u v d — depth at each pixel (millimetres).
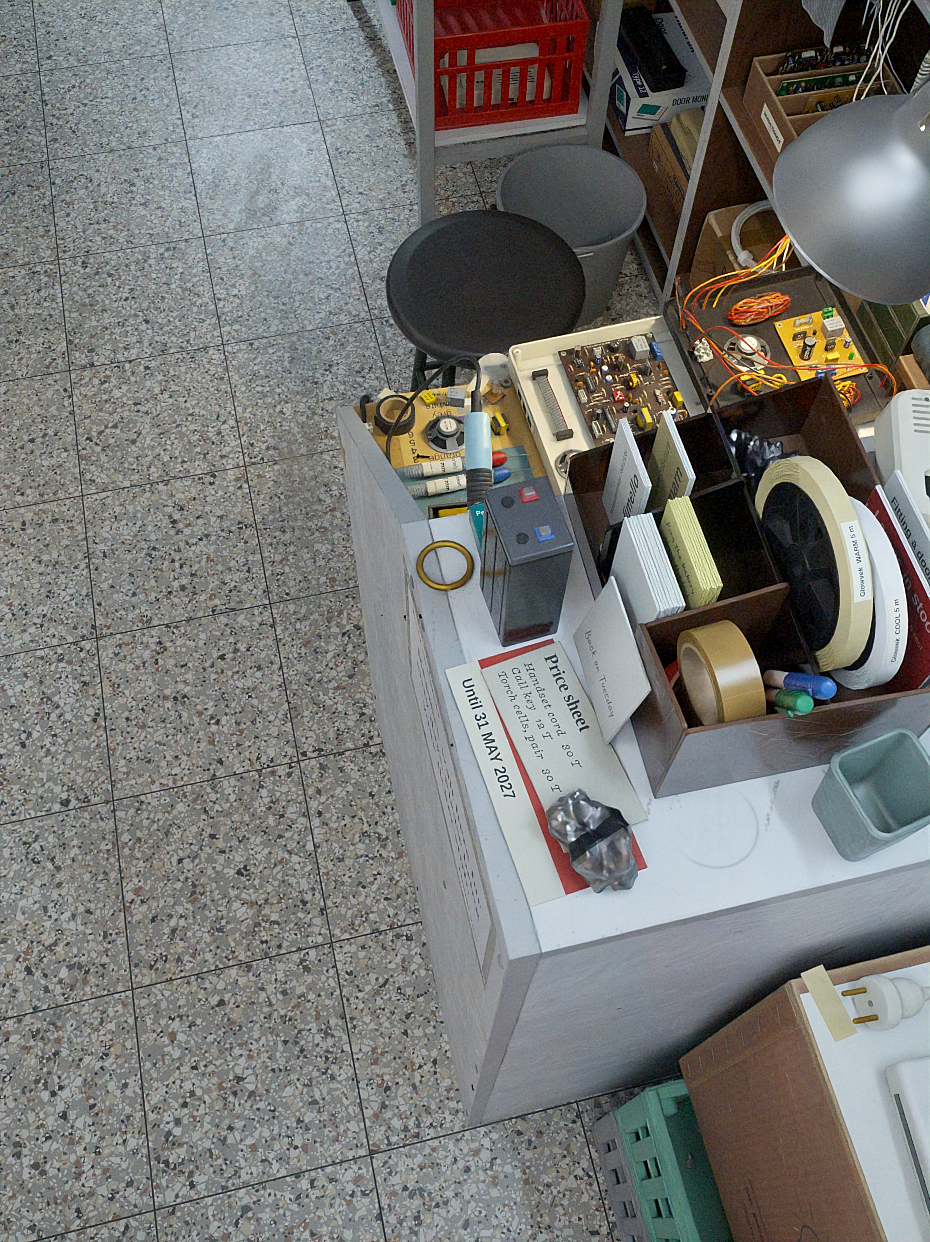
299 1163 1604
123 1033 1680
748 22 1700
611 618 651
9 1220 1566
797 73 1708
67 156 2524
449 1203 1583
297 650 1973
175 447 2166
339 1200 1583
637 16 2283
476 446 1050
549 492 624
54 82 2635
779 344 1242
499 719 672
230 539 2074
